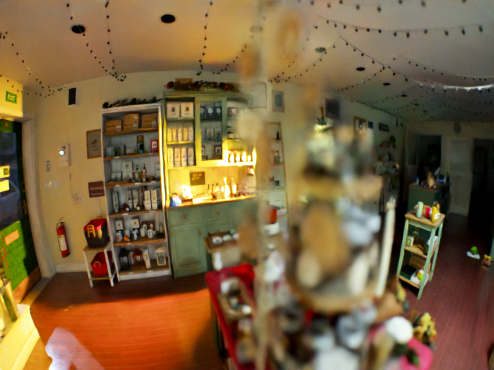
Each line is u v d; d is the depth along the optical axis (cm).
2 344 52.1
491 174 367.9
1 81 91.6
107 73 215.5
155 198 247.4
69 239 224.7
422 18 96.1
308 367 43.3
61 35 104.7
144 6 117.9
